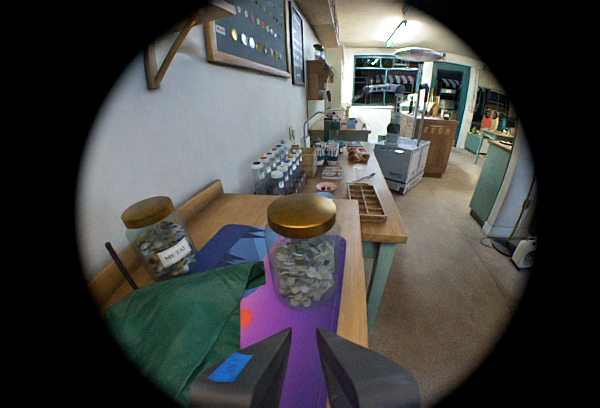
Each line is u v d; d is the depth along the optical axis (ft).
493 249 5.498
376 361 0.226
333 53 9.586
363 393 0.170
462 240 5.966
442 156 9.855
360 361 0.230
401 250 5.737
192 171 1.673
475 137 14.596
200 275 0.964
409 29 9.208
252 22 2.281
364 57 14.854
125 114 1.021
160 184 1.355
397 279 4.841
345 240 1.314
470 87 13.963
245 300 0.944
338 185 3.346
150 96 1.174
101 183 0.935
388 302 4.303
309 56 6.127
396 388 0.171
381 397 0.166
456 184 9.733
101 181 0.933
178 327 0.738
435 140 9.544
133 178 1.140
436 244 5.880
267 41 2.813
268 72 2.895
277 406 0.265
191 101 1.561
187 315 0.786
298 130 5.396
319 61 5.547
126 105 1.014
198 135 1.701
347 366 0.220
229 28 1.842
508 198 5.307
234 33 1.935
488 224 6.005
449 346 3.333
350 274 1.075
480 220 6.578
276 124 3.662
